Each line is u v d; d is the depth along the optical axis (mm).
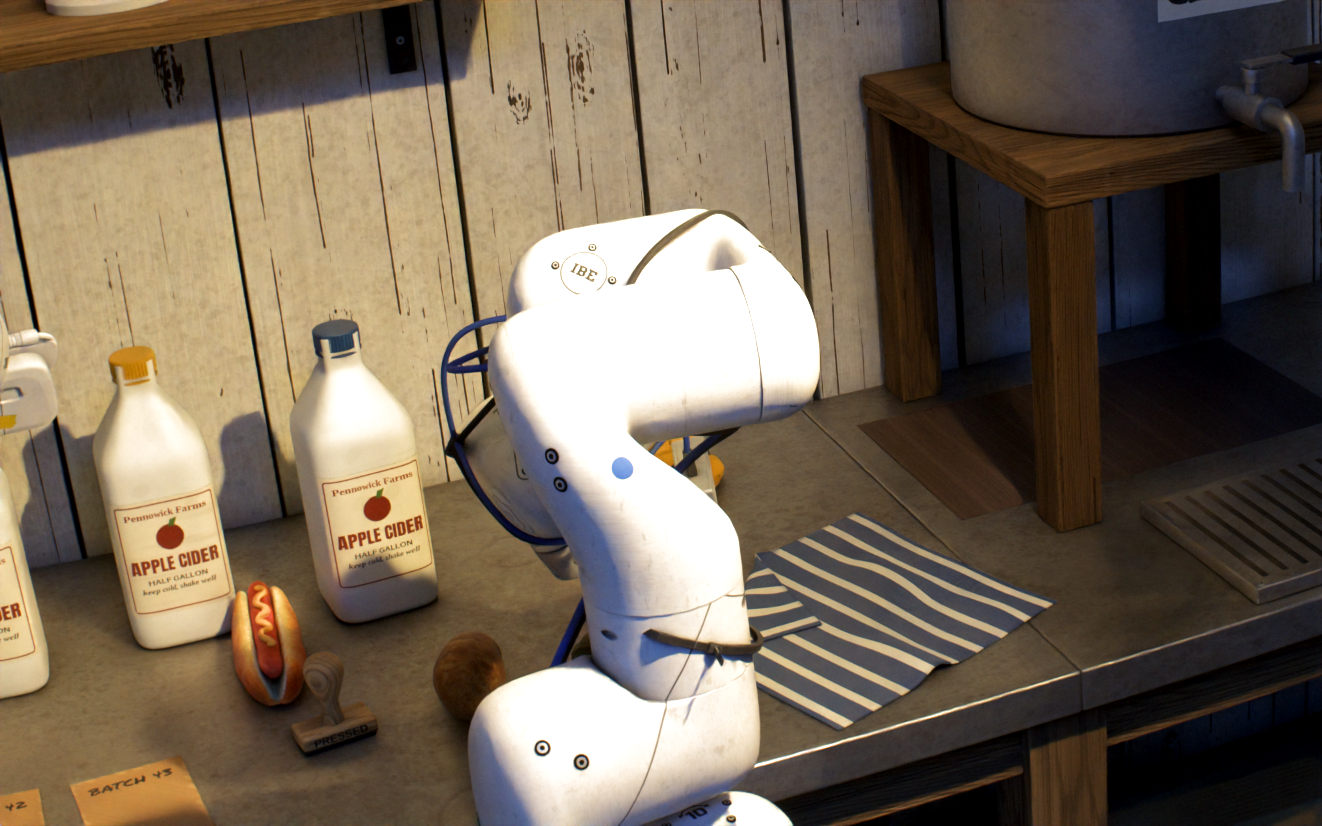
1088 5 1822
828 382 2189
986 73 1906
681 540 1076
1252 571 1746
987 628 1720
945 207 2192
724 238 1221
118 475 1702
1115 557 1822
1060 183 1777
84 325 1875
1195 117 1847
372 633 1771
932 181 2179
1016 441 2058
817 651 1705
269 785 1551
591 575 1089
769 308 1128
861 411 2152
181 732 1626
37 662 1684
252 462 1970
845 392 2200
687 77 2050
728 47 2059
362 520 1761
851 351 2191
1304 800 2115
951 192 2204
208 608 1760
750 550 1881
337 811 1515
